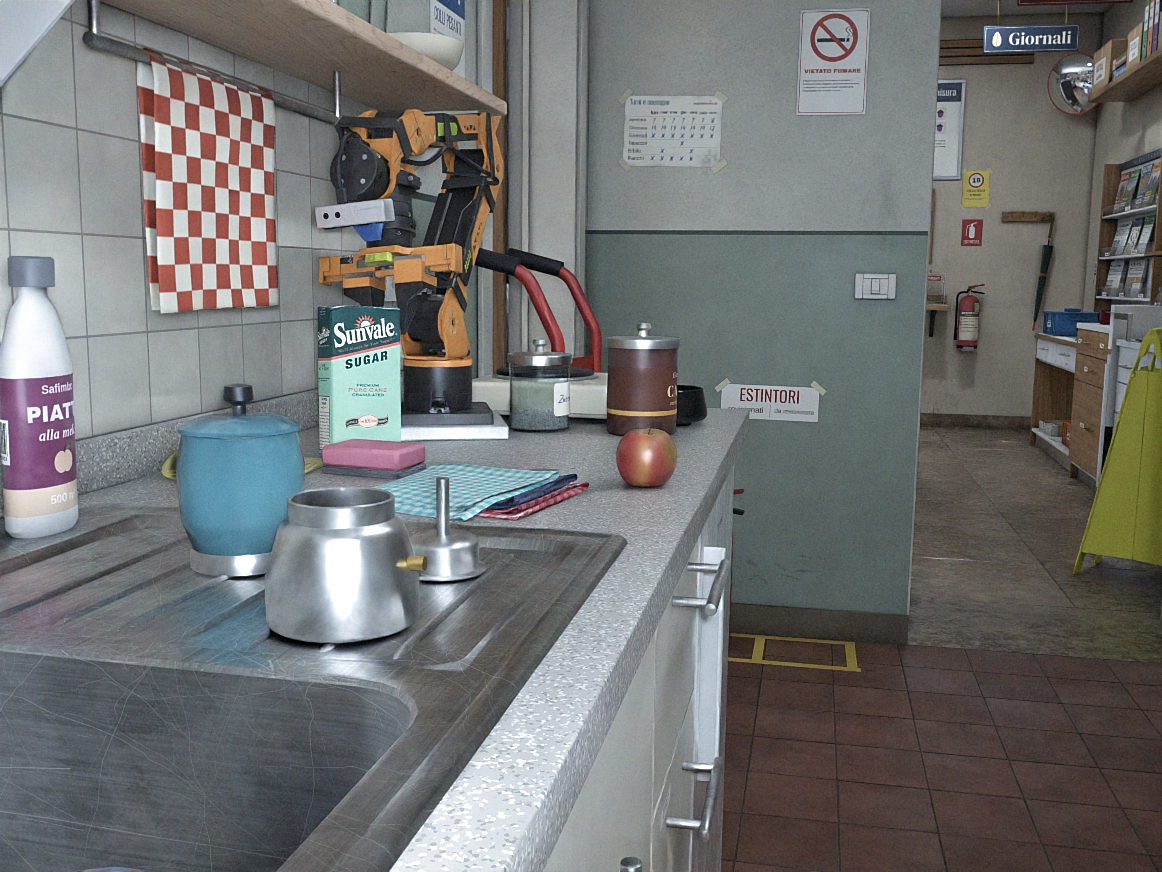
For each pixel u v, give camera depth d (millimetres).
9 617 680
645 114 3302
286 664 586
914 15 3104
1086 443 5866
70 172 1033
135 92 1126
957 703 2890
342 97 1614
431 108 1725
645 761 892
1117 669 3154
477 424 1439
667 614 996
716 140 3269
